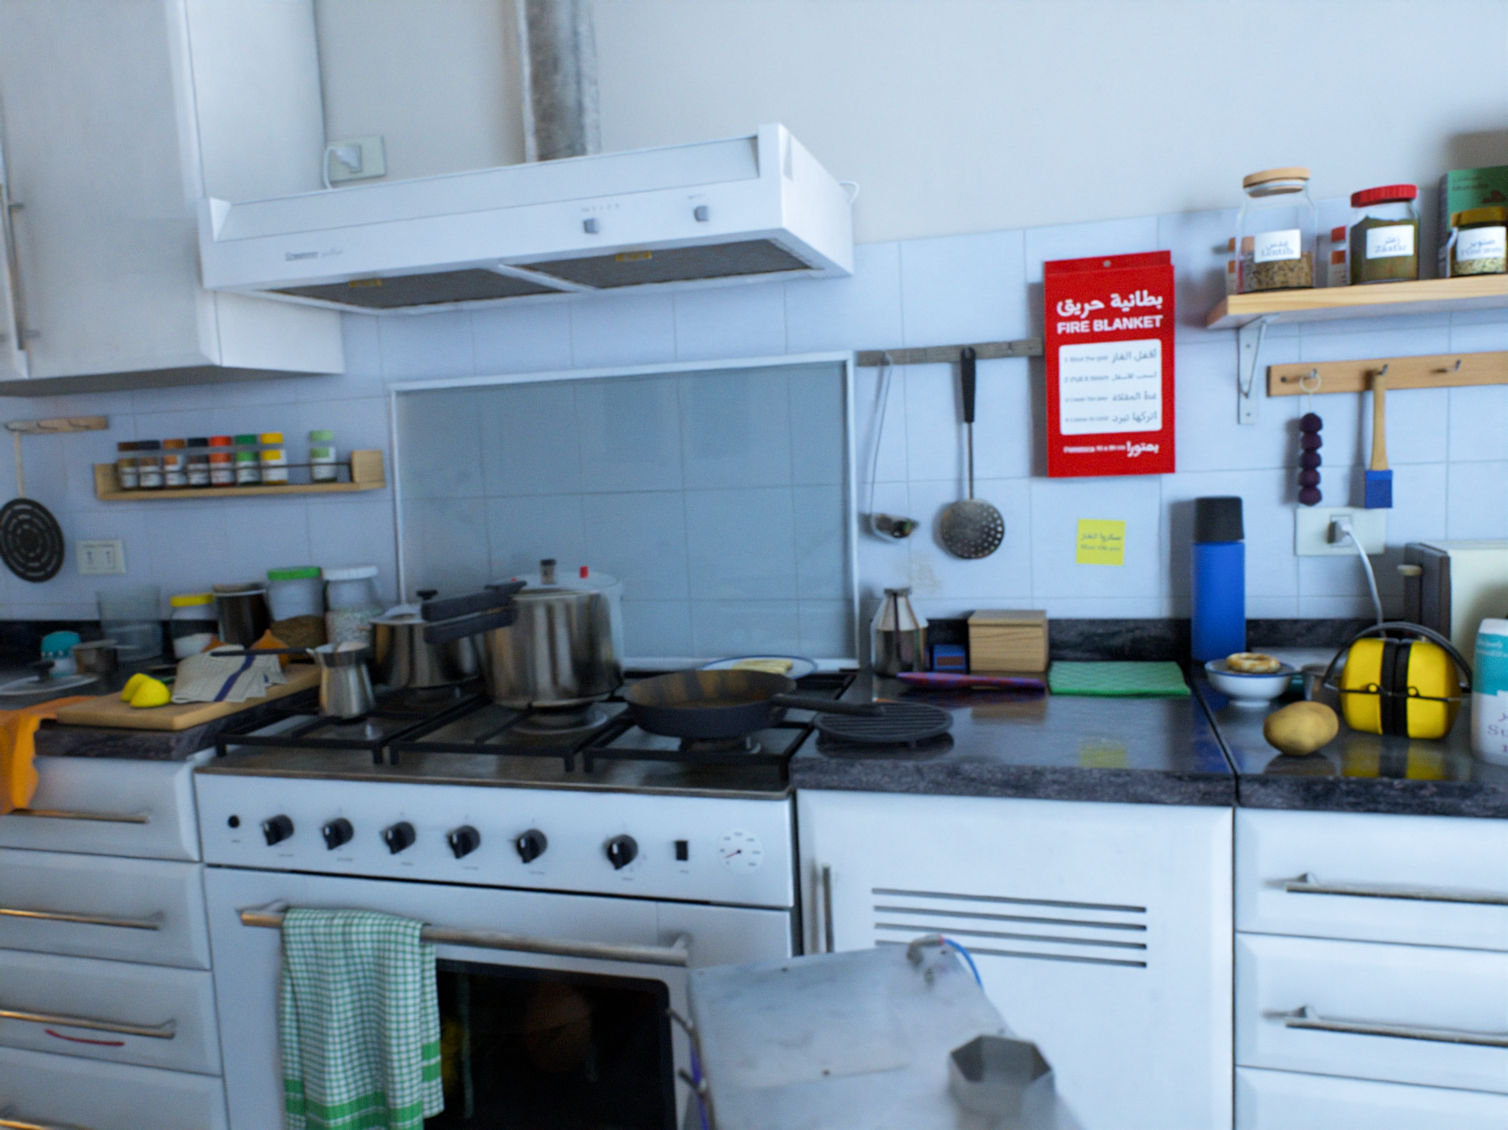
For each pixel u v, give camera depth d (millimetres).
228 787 1600
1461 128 1593
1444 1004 1177
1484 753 1184
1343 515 1683
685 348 1950
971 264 1798
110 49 1798
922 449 1856
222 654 1654
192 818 1630
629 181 1457
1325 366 1657
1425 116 1604
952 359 1811
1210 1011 1246
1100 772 1230
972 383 1778
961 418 1832
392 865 1536
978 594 1858
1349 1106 1217
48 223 1874
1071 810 1266
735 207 1410
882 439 1872
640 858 1427
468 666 1897
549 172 1509
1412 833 1167
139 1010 1697
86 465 2353
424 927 1464
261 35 1937
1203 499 1651
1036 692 1594
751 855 1382
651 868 1424
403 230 1545
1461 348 1619
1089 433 1716
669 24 1897
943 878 1315
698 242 1471
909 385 1849
